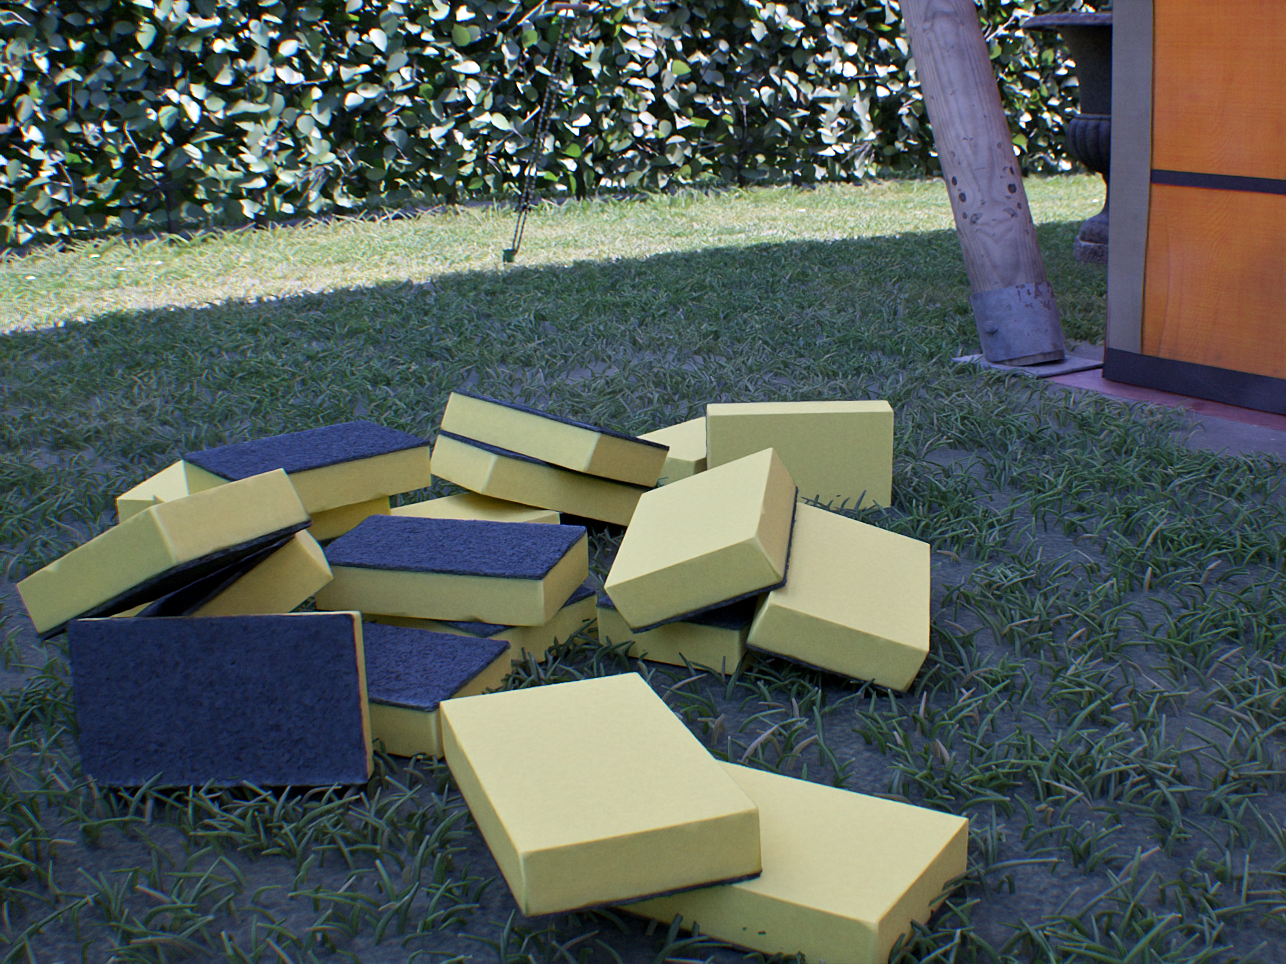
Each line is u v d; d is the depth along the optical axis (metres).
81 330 2.069
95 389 1.633
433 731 0.692
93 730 0.628
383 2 3.630
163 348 1.889
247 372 1.680
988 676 0.792
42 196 3.151
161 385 1.614
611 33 4.140
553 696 0.621
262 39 3.347
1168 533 1.029
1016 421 1.381
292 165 3.526
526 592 0.789
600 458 1.005
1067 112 5.509
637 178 4.253
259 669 0.645
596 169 4.168
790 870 0.536
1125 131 1.558
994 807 0.617
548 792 0.531
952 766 0.676
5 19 2.979
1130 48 1.526
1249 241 1.464
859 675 0.779
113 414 1.468
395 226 3.703
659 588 0.781
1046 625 0.872
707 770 0.551
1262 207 1.441
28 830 0.564
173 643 0.639
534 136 4.039
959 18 1.702
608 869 0.501
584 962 0.525
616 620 0.837
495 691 0.748
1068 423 1.439
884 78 4.795
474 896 0.566
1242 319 1.492
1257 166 1.434
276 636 0.648
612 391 1.562
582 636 0.833
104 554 0.640
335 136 3.835
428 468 0.957
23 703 0.720
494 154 4.364
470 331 1.988
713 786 0.538
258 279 2.697
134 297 2.420
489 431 1.042
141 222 4.184
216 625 0.644
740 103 4.430
